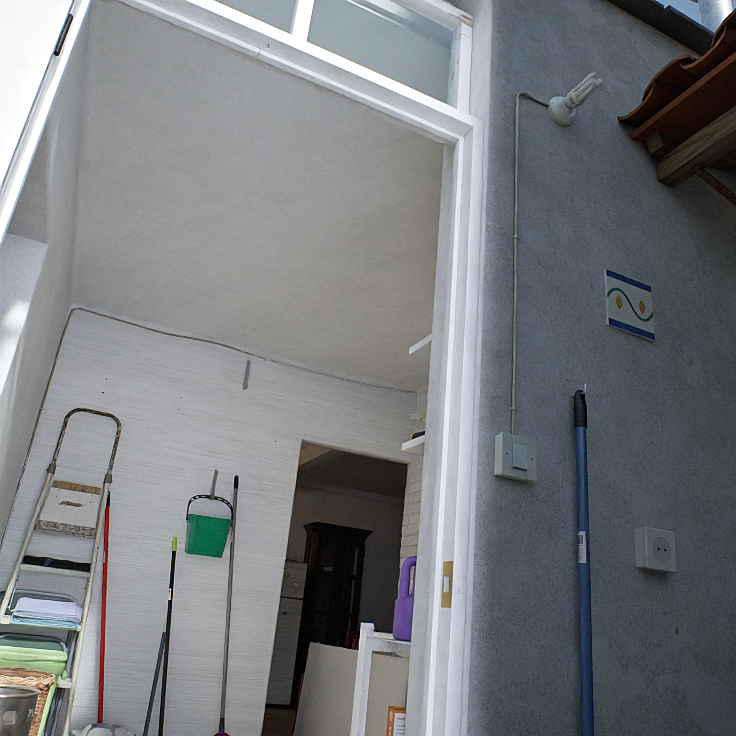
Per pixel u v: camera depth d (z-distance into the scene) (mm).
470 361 1326
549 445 1347
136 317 3962
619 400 1475
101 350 3844
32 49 1061
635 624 1305
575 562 1287
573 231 1582
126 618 3474
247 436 4070
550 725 1155
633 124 1823
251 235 2964
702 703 1317
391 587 8291
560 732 1159
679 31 2055
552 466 1334
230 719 3545
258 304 3631
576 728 1176
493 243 1454
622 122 1817
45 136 1763
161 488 3754
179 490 3793
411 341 3881
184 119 2293
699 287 1742
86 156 2538
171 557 3666
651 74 1960
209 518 3659
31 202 2077
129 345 3923
